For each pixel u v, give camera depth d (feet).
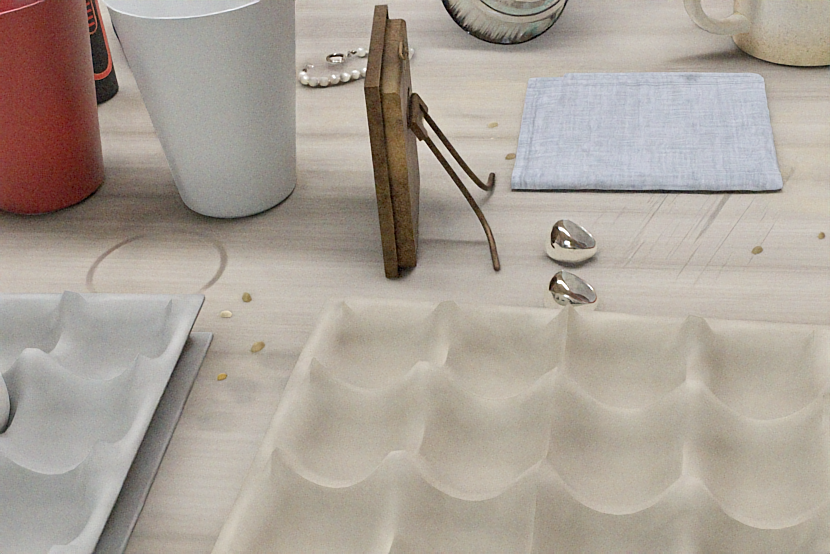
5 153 2.007
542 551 1.316
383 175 1.760
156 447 1.577
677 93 2.262
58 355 1.660
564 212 1.985
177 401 1.650
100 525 1.374
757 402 1.552
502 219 1.982
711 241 1.884
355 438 1.541
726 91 2.253
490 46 2.537
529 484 1.340
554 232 1.848
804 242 1.862
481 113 2.293
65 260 1.982
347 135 2.262
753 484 1.431
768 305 1.740
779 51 2.342
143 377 1.573
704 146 2.092
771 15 2.313
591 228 1.940
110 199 2.134
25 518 1.464
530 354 1.628
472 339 1.637
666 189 2.004
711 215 1.944
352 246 1.950
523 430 1.490
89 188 2.126
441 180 2.100
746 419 1.455
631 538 1.341
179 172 2.007
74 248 2.010
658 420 1.458
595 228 1.939
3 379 1.569
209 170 1.968
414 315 1.669
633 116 2.201
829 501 1.284
